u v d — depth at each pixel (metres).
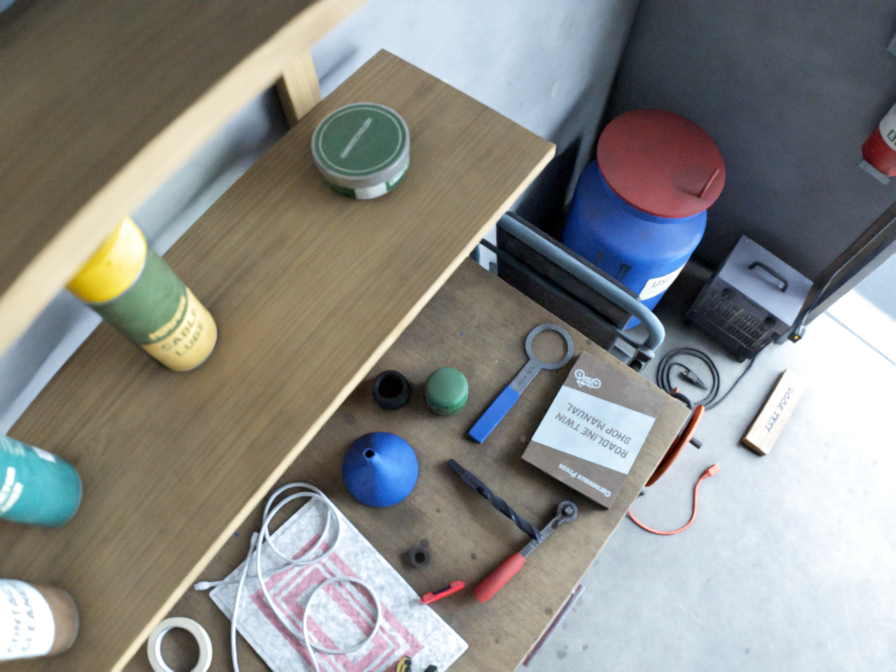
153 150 0.212
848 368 2.011
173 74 0.223
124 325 0.449
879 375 2.001
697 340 2.047
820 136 1.437
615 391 1.028
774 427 1.901
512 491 0.991
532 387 1.053
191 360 0.541
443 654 0.898
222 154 0.629
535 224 2.005
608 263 1.657
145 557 0.497
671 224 1.599
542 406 1.041
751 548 1.802
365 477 0.947
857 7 1.106
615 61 1.640
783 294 1.746
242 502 0.516
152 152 0.212
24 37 0.236
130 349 0.565
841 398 1.972
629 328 2.045
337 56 0.687
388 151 0.595
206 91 0.219
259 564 0.935
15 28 0.239
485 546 0.961
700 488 1.872
